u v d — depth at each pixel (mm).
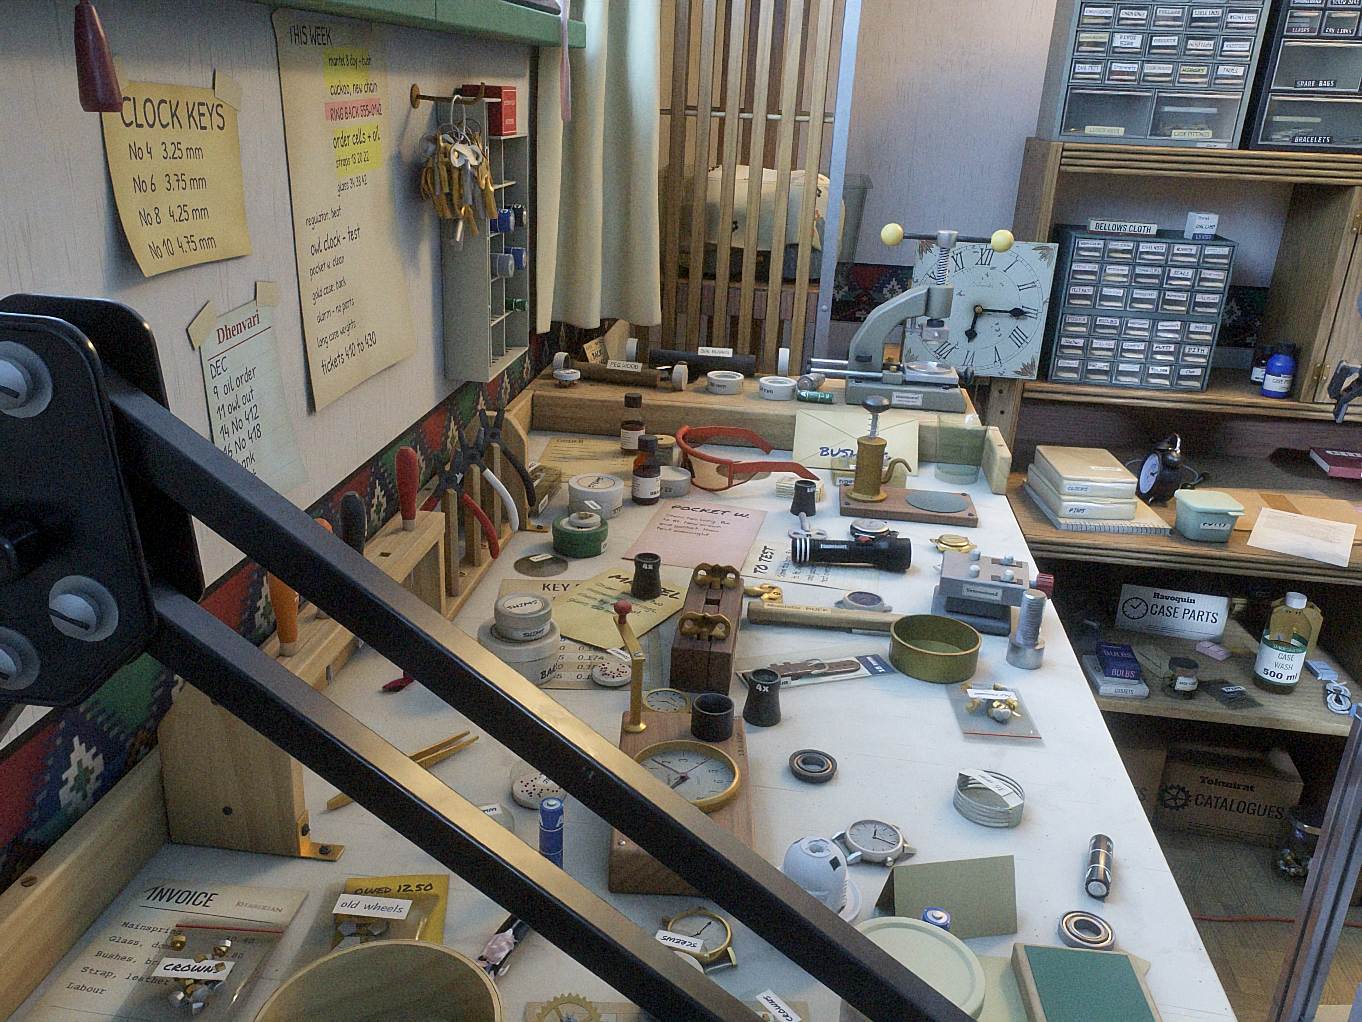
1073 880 712
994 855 731
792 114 1674
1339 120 2127
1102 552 1916
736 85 1670
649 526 1239
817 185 1707
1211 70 1968
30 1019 572
